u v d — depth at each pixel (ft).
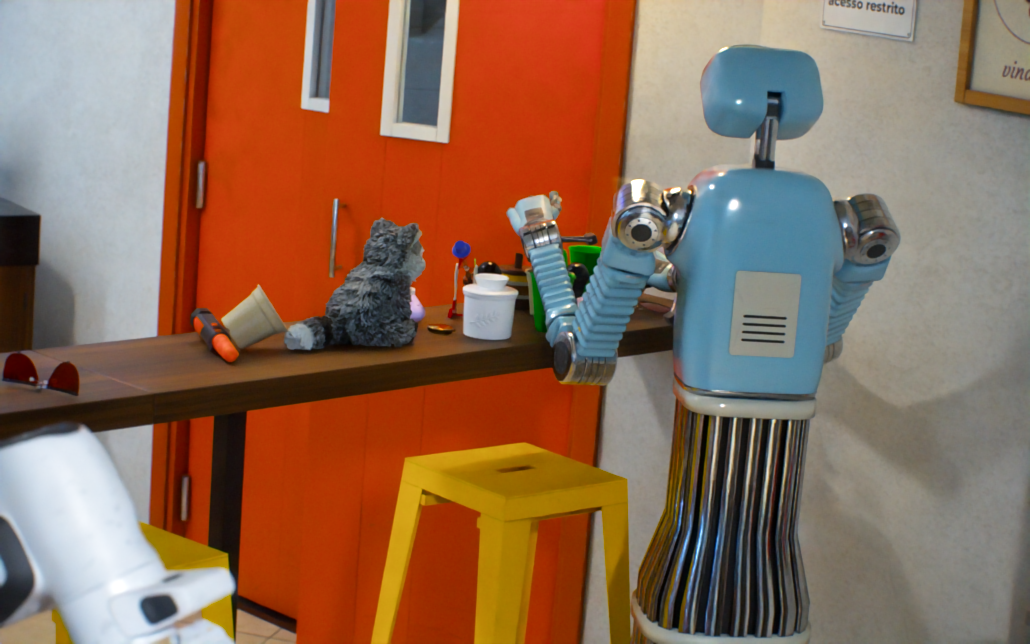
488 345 12.738
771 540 11.918
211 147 18.165
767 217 11.553
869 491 13.306
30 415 10.394
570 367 12.314
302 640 16.733
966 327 12.542
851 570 13.469
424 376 12.288
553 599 15.883
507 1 15.325
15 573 5.353
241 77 17.823
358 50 15.812
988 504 12.435
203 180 18.200
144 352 11.834
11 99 19.941
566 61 15.229
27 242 18.713
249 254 17.937
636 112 14.797
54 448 5.340
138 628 5.274
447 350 12.510
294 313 17.609
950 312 12.650
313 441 16.432
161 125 18.398
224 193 18.096
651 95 14.693
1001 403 12.321
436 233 15.801
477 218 15.659
